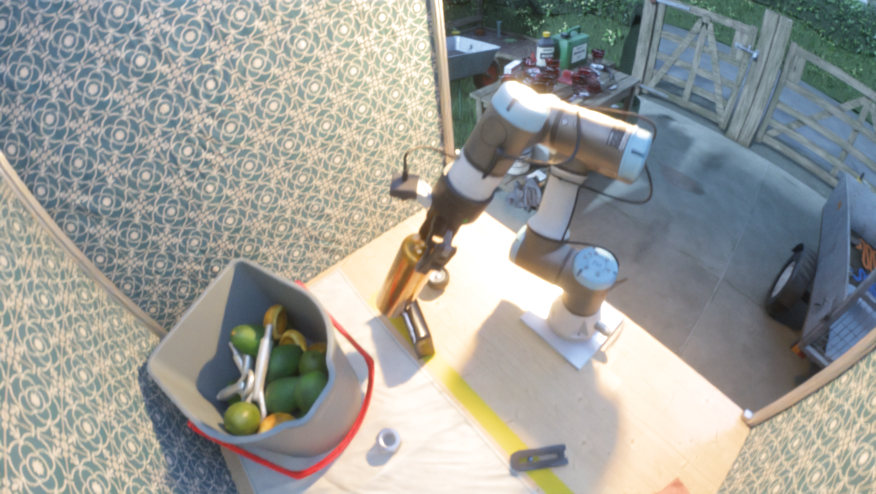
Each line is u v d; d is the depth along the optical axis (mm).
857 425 191
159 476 391
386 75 753
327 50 636
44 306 347
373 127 813
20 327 275
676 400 597
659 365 658
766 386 1180
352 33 646
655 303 1637
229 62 533
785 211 1885
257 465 618
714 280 1652
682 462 508
